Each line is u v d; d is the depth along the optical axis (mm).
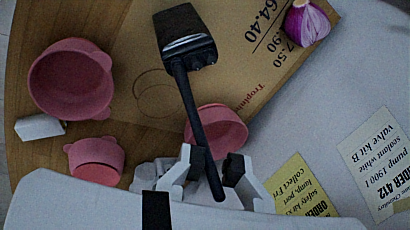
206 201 592
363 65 337
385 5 305
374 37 323
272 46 384
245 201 143
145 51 335
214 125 472
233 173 142
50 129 357
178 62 228
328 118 377
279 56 403
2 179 1585
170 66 233
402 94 272
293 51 402
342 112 357
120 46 319
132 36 313
